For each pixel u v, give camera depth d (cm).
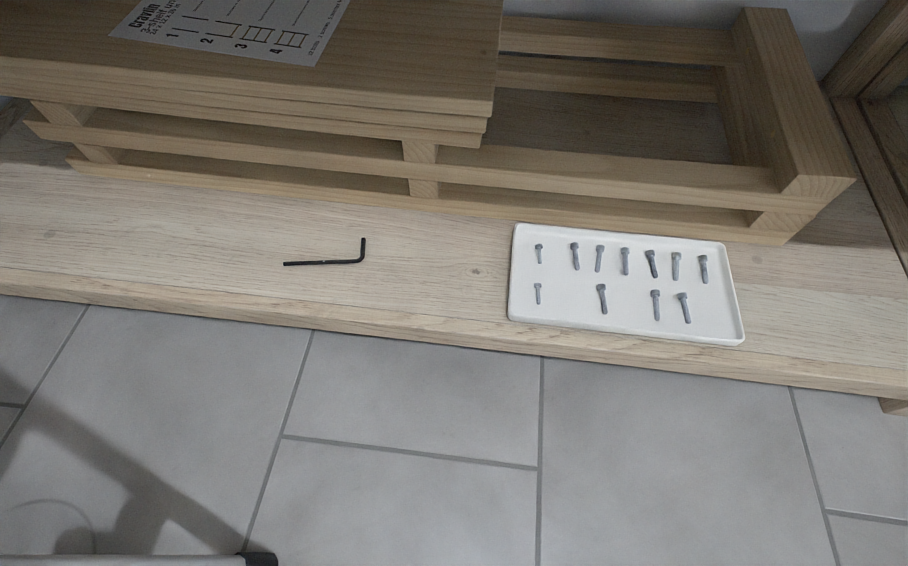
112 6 48.8
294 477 49.7
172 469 50.1
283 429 52.3
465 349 57.3
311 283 51.7
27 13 47.9
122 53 44.9
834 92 67.7
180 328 58.6
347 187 55.3
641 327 48.7
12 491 49.1
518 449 51.2
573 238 54.6
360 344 57.5
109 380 55.1
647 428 52.5
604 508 48.3
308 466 50.2
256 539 46.8
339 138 51.4
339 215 56.7
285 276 52.1
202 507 48.3
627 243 54.2
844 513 48.5
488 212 55.6
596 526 47.5
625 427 52.5
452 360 56.5
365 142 51.1
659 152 62.5
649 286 51.3
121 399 54.0
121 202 57.4
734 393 54.7
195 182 57.8
